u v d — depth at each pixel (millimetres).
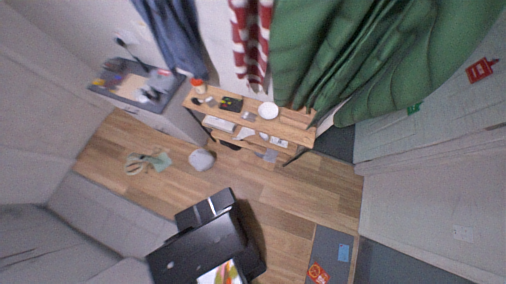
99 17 686
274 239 1315
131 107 931
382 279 946
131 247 1263
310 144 805
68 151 1462
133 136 1660
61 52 1158
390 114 1221
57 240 1008
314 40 328
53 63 1133
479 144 588
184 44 530
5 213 979
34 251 832
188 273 783
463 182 692
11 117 990
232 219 931
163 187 1464
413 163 924
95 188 1442
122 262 1093
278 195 1455
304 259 1258
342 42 310
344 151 1630
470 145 619
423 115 903
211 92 923
